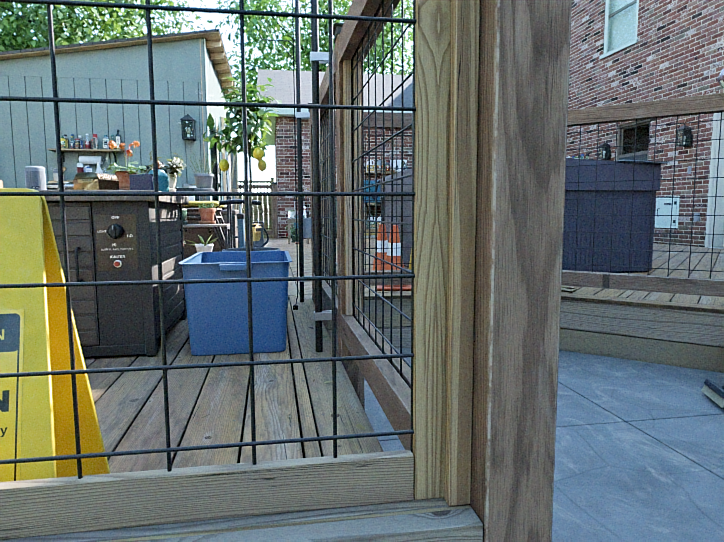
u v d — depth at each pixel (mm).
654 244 8671
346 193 632
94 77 7029
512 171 589
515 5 569
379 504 676
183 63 7192
